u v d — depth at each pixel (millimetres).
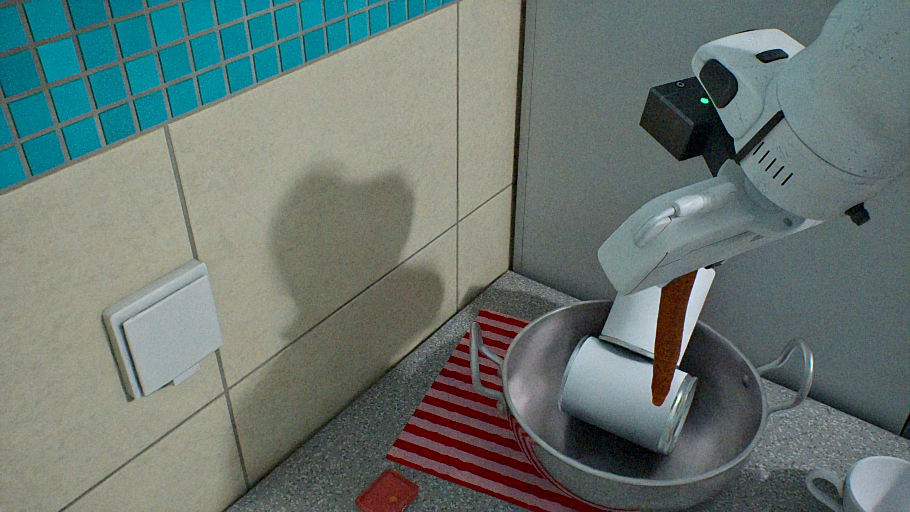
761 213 505
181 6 516
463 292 965
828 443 790
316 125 655
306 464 766
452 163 844
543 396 819
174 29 516
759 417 711
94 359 556
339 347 793
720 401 789
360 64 673
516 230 1001
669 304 607
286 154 639
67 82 471
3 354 498
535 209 965
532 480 751
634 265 498
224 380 674
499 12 817
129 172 526
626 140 842
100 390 569
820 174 431
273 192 642
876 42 372
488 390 715
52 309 515
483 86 841
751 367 747
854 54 383
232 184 603
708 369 806
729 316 867
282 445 772
